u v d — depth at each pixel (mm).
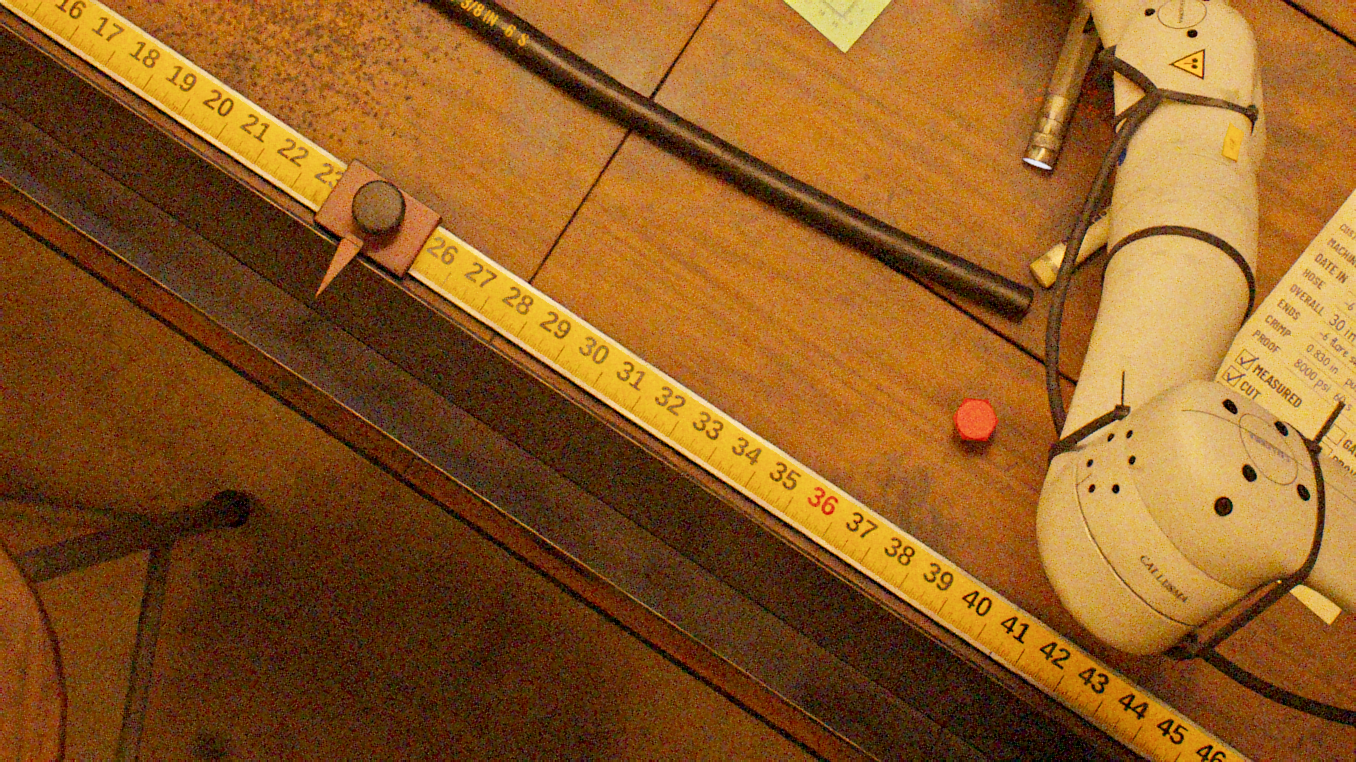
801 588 2100
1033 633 2116
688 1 2179
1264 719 2115
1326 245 2157
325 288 2133
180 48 2173
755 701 2115
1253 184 1818
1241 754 2106
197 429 3033
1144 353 1728
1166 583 1603
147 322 3047
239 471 3028
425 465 2136
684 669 3007
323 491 3026
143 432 3033
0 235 3058
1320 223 2161
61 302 3049
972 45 2176
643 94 2171
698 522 2107
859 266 2155
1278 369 2146
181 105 2162
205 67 2172
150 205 2151
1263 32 2178
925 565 2122
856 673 2110
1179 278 1746
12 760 2383
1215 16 1869
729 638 2091
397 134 2166
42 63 2135
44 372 3040
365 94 2170
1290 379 2145
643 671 3004
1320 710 1693
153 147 2133
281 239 2128
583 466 2120
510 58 2174
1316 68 2175
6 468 3028
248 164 2157
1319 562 1606
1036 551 2130
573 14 2178
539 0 2179
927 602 2118
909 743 2088
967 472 2137
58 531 3020
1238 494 1587
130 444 3031
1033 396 2144
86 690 3000
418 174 2162
